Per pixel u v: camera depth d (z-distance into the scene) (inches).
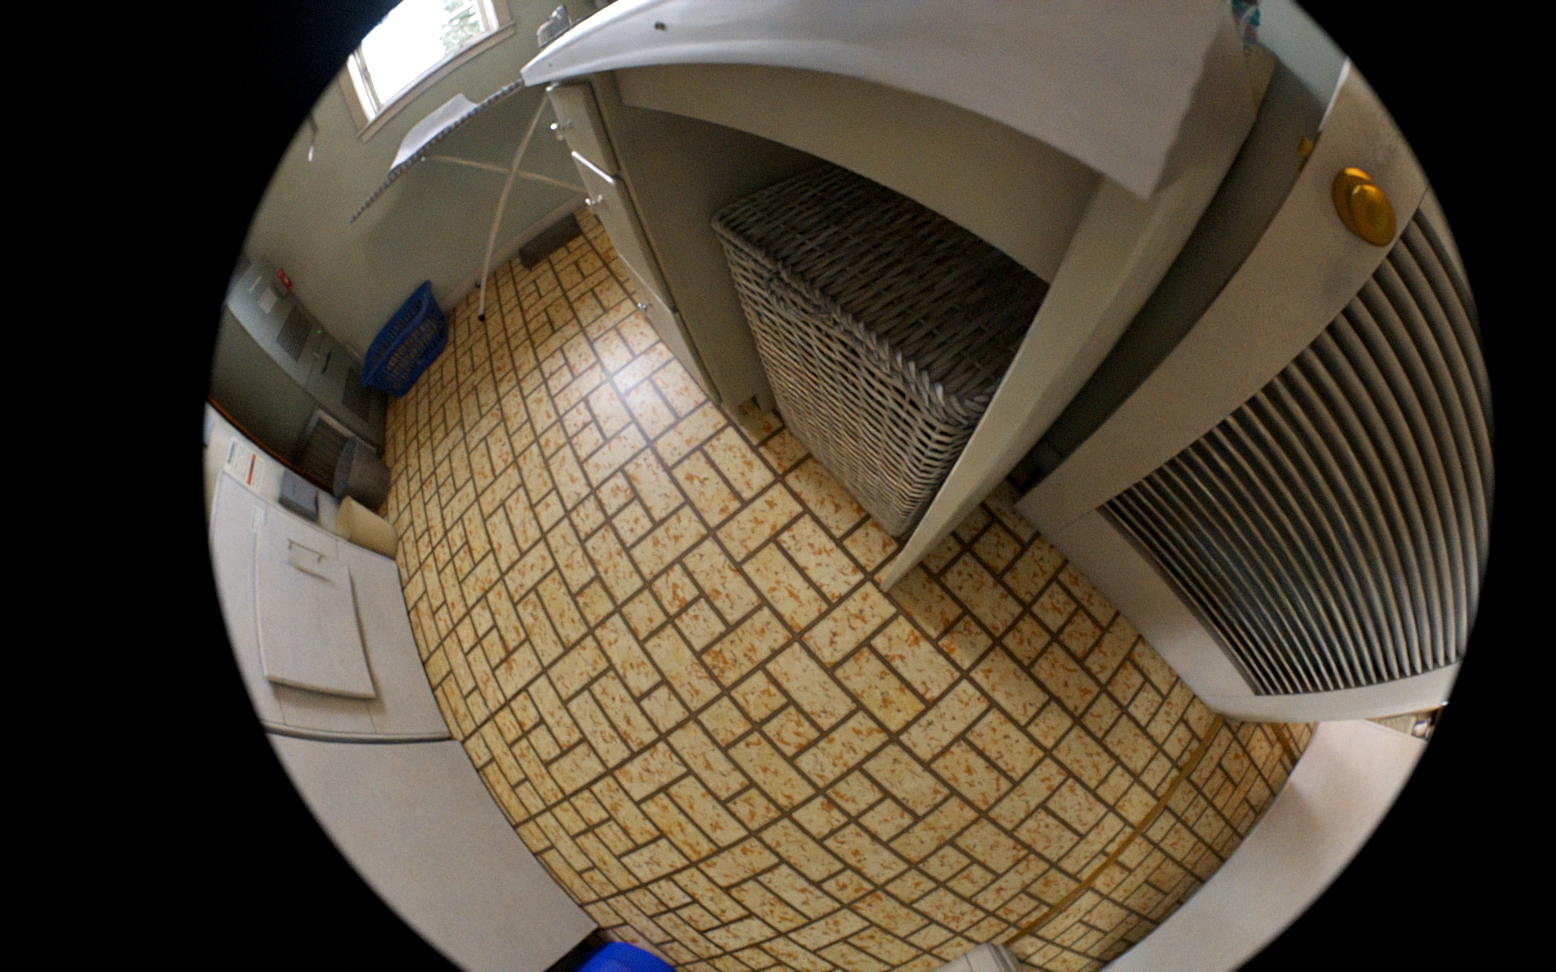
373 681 16.21
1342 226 3.97
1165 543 28.82
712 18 2.38
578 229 55.39
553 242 57.12
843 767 27.38
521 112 35.51
